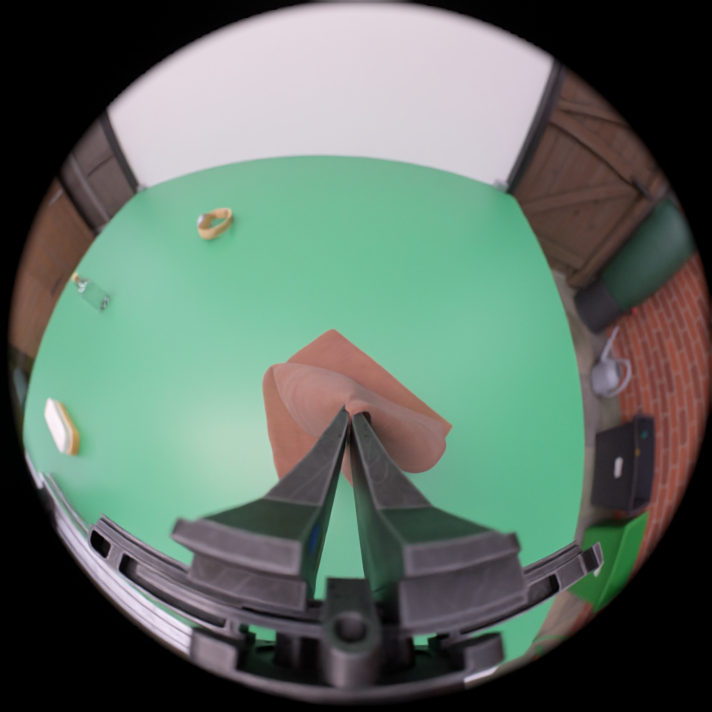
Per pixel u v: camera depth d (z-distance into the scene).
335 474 0.074
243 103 0.304
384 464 0.070
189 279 0.292
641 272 0.622
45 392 0.182
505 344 0.267
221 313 0.268
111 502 0.151
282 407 0.222
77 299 0.282
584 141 0.435
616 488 0.576
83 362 0.225
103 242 0.366
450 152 0.411
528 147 0.305
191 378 0.233
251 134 0.399
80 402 0.197
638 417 0.594
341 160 0.454
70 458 0.154
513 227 0.379
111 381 0.220
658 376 0.629
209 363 0.242
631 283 0.724
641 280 0.643
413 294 0.289
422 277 0.301
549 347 0.270
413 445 0.125
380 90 0.291
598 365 1.005
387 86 0.279
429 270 0.307
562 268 1.268
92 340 0.243
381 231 0.336
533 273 0.327
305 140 0.430
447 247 0.330
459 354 0.259
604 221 0.771
